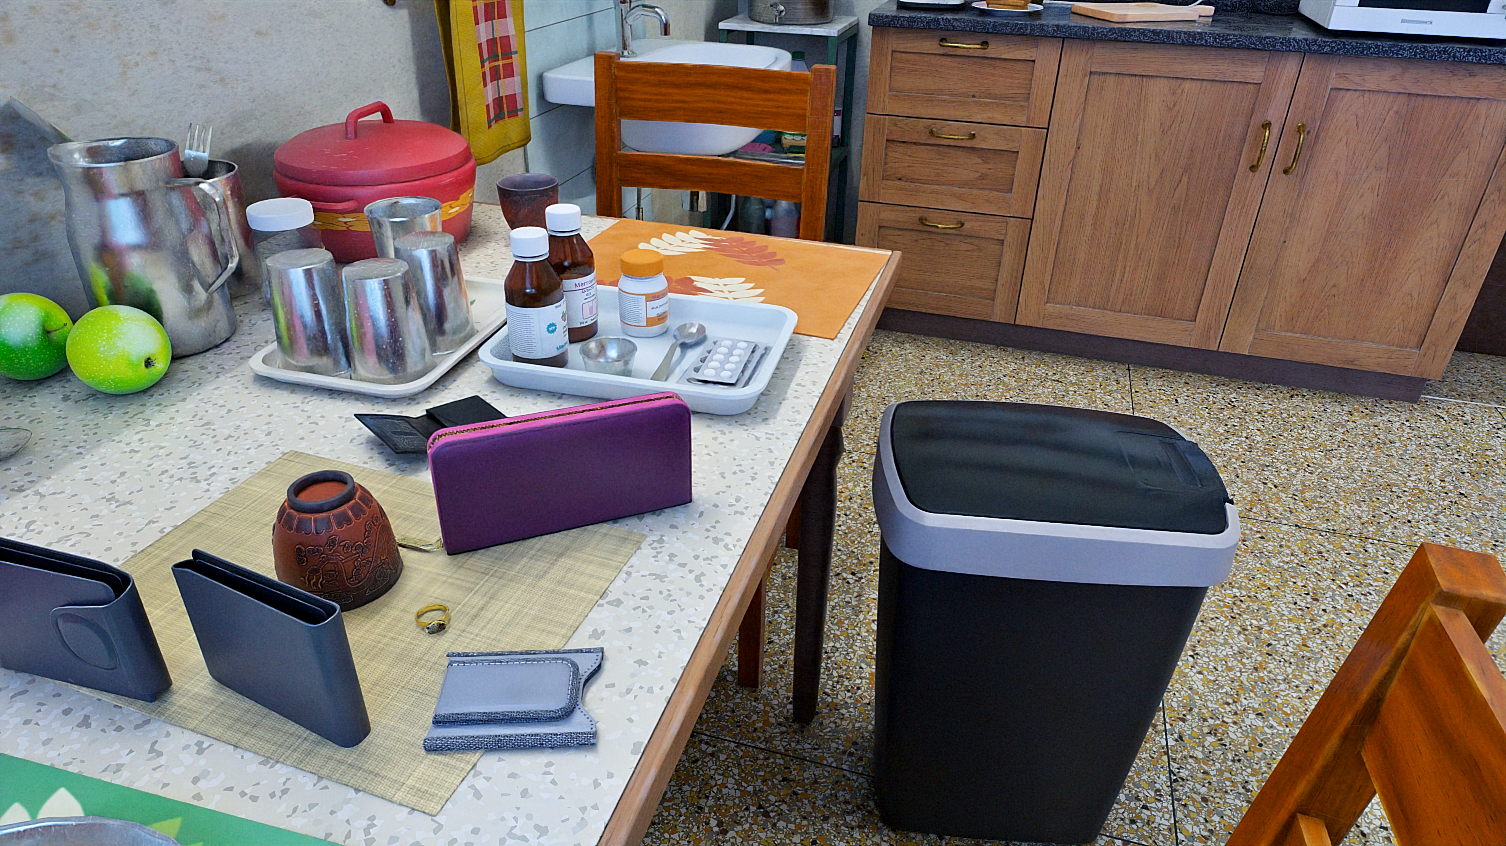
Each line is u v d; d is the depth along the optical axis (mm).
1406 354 2375
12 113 888
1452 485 2138
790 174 1538
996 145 2419
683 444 667
